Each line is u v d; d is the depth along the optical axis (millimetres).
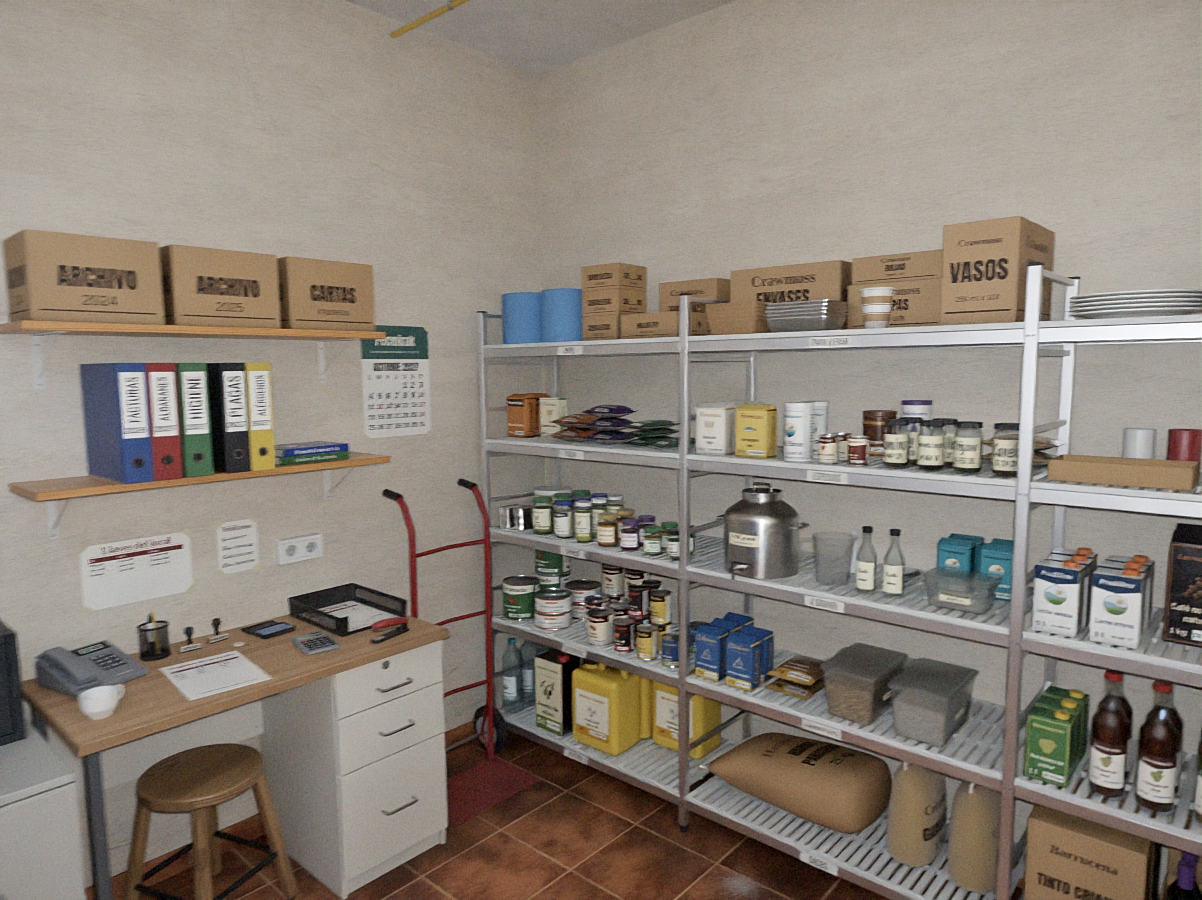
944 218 2372
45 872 1728
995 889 2174
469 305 3235
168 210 2359
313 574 2792
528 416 3205
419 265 3040
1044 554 2272
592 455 2819
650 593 2952
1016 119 2221
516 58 3265
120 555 2322
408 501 3074
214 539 2525
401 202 2961
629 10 2838
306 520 2758
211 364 2256
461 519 3277
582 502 2926
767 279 2530
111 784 2301
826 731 2294
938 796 2264
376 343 2918
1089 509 2186
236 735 2570
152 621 2315
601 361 3339
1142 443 1941
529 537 3079
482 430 3212
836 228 2600
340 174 2768
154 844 2449
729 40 2801
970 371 2362
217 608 2547
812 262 2666
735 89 2803
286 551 2684
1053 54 2148
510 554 3499
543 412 3189
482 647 3411
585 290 2848
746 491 2477
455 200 3147
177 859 2496
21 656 2156
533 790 2973
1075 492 1817
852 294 2347
